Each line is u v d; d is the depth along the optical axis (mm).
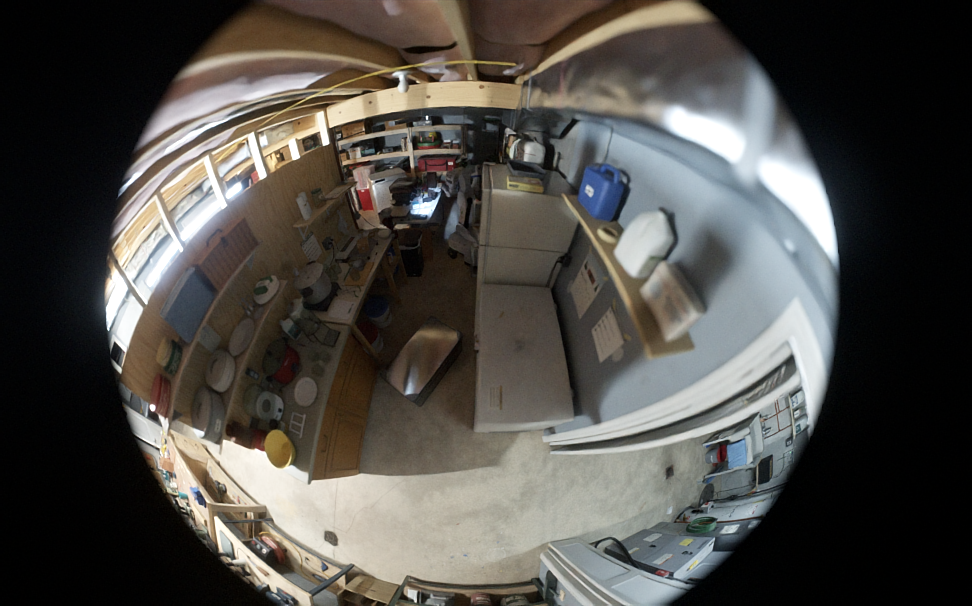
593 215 861
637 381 677
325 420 988
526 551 816
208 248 424
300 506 828
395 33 298
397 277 2686
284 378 959
